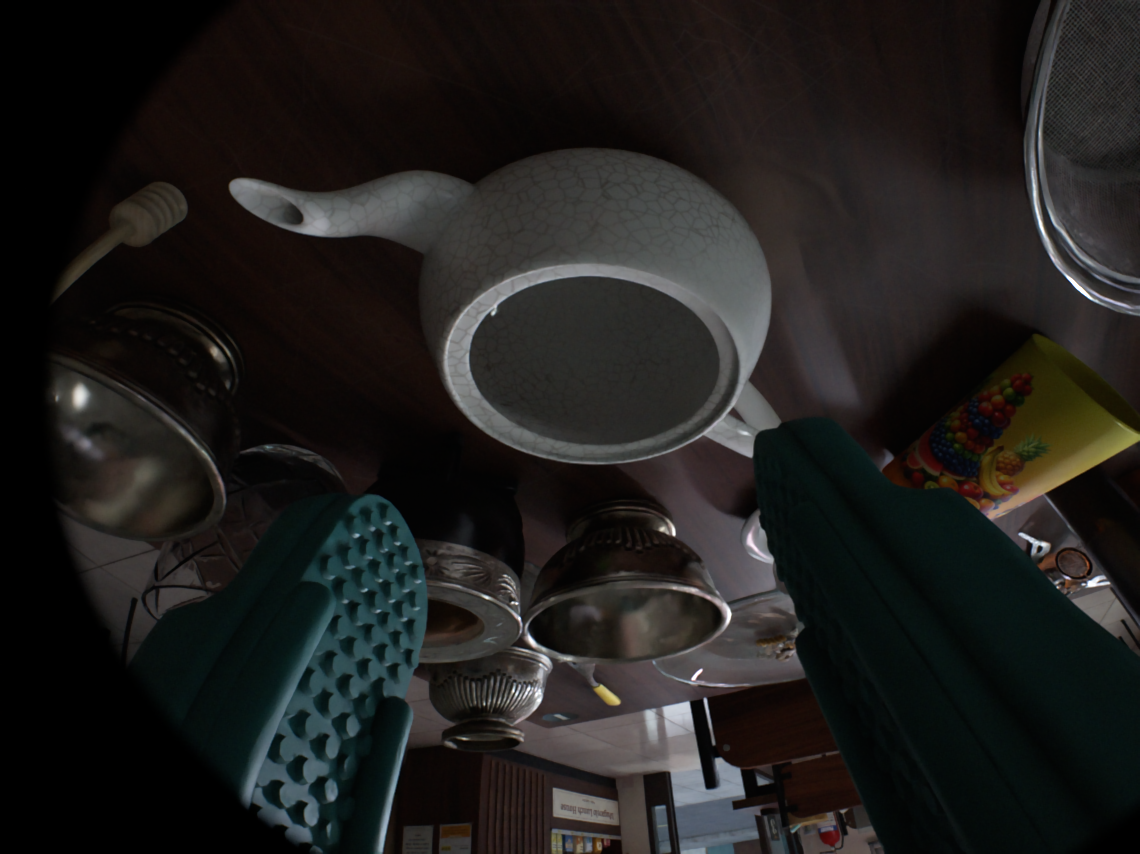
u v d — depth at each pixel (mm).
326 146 186
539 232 151
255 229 203
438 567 223
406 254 221
